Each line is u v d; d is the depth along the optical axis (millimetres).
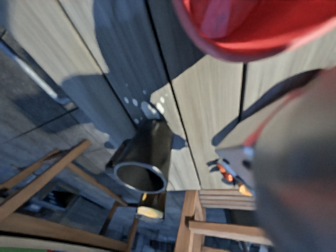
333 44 107
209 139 203
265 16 78
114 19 117
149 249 6218
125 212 2985
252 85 136
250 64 124
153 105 175
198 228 289
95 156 1300
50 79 739
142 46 127
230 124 176
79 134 1073
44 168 1763
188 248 271
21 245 634
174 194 1687
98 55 141
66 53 145
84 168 1557
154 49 128
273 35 57
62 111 909
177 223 2920
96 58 143
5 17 133
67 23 126
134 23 116
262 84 134
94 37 129
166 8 106
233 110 160
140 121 200
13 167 1845
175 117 183
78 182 1971
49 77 731
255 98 146
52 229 779
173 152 243
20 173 1039
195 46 120
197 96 155
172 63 134
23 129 1154
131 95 169
